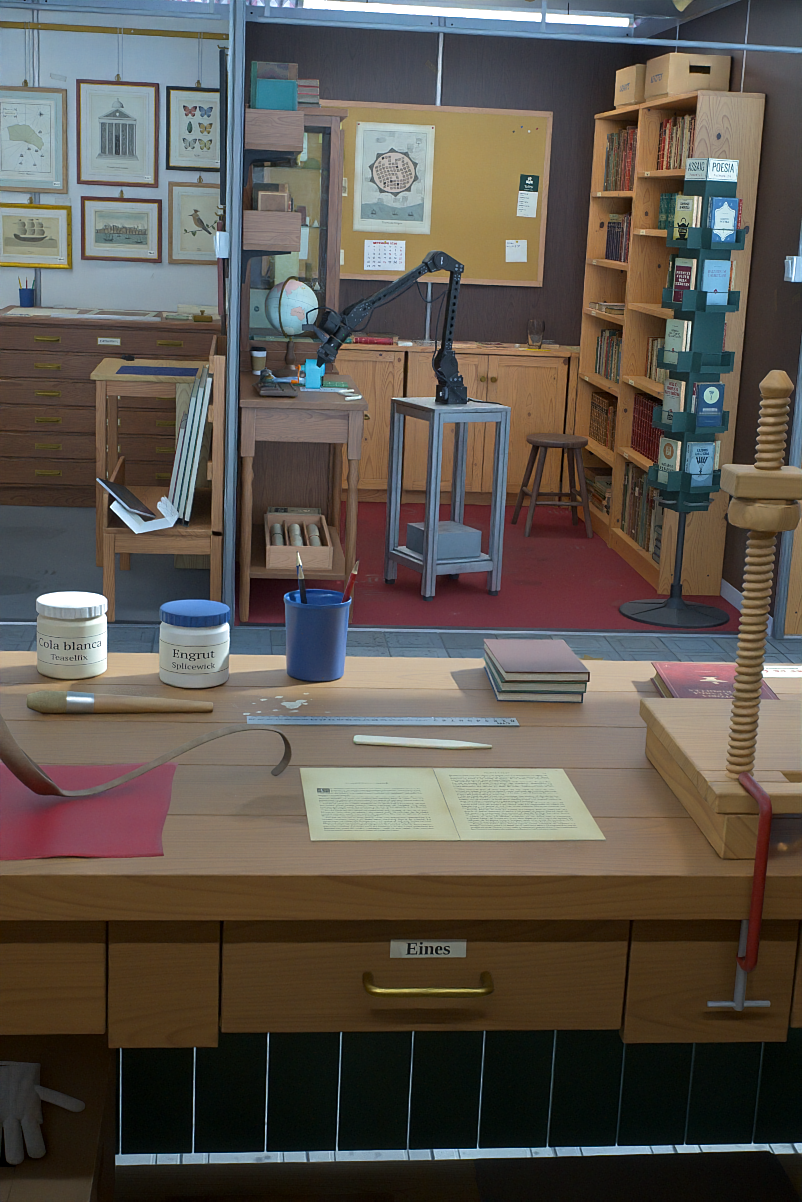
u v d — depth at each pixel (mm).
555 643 2108
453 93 8317
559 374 8287
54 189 8206
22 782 1553
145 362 7006
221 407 5664
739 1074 2306
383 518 7965
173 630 1962
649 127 7070
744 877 1488
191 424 5807
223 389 5650
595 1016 1540
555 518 8170
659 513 6883
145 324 7671
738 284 6356
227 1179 2213
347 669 2087
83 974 1478
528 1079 2274
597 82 8374
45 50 8075
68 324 7638
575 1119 2297
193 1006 1496
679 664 2092
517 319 8621
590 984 1531
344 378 6534
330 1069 2240
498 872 1468
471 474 8371
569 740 1846
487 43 8275
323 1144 2267
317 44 8195
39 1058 2025
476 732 1859
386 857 1491
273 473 6804
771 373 1459
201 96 8166
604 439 7958
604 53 8344
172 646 1964
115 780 1616
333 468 6712
